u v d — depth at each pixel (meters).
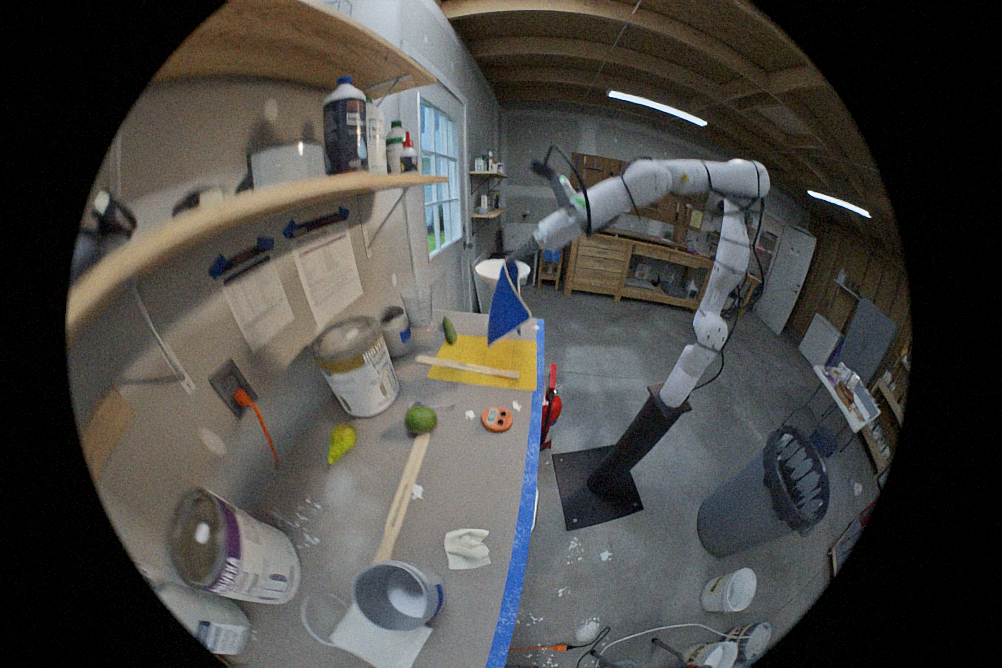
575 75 1.310
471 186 1.669
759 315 2.779
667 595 0.452
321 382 0.554
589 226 0.370
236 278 0.279
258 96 0.153
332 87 0.304
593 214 0.362
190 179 0.116
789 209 1.546
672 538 0.718
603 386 1.741
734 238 0.328
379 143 0.382
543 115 2.303
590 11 0.379
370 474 0.385
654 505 0.916
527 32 0.791
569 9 0.403
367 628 0.131
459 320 0.864
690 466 1.056
